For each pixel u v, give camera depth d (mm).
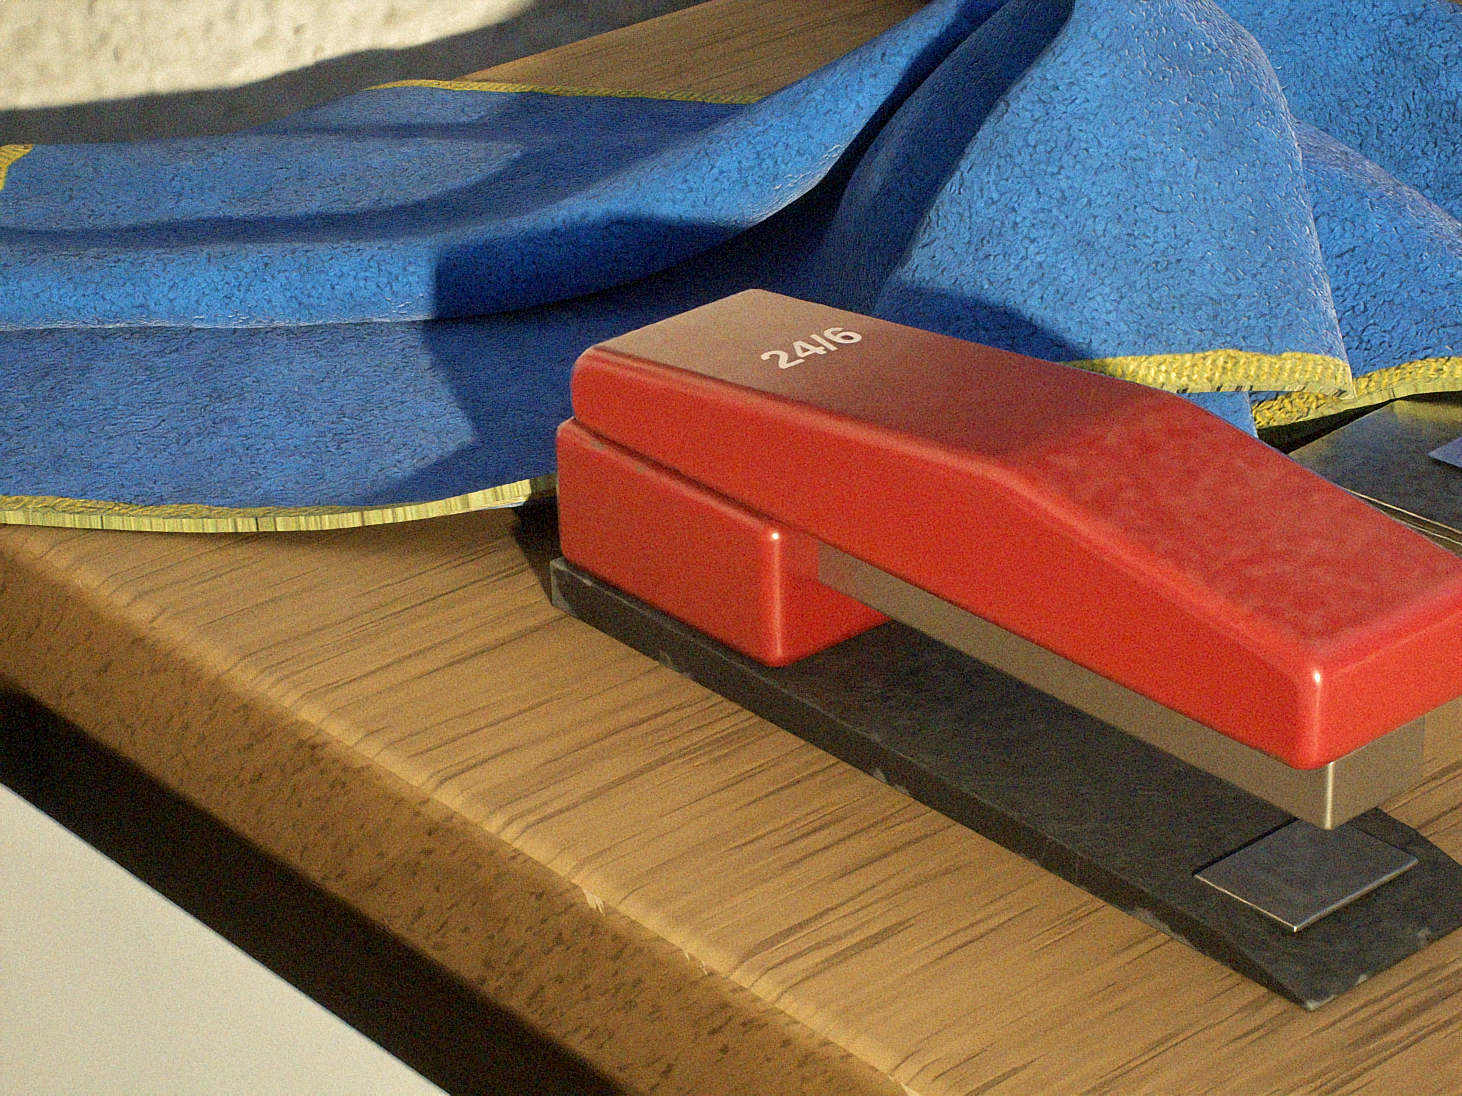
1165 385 538
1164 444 455
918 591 479
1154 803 467
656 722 499
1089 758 477
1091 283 540
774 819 476
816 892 460
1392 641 426
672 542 503
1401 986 439
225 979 450
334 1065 434
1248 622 425
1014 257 542
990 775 474
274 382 593
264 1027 441
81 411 585
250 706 513
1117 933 451
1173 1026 433
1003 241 544
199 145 662
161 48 740
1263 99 560
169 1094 430
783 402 478
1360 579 433
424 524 552
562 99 703
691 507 497
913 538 464
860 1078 431
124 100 739
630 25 818
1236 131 555
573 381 509
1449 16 596
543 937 473
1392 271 555
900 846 469
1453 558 438
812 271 610
